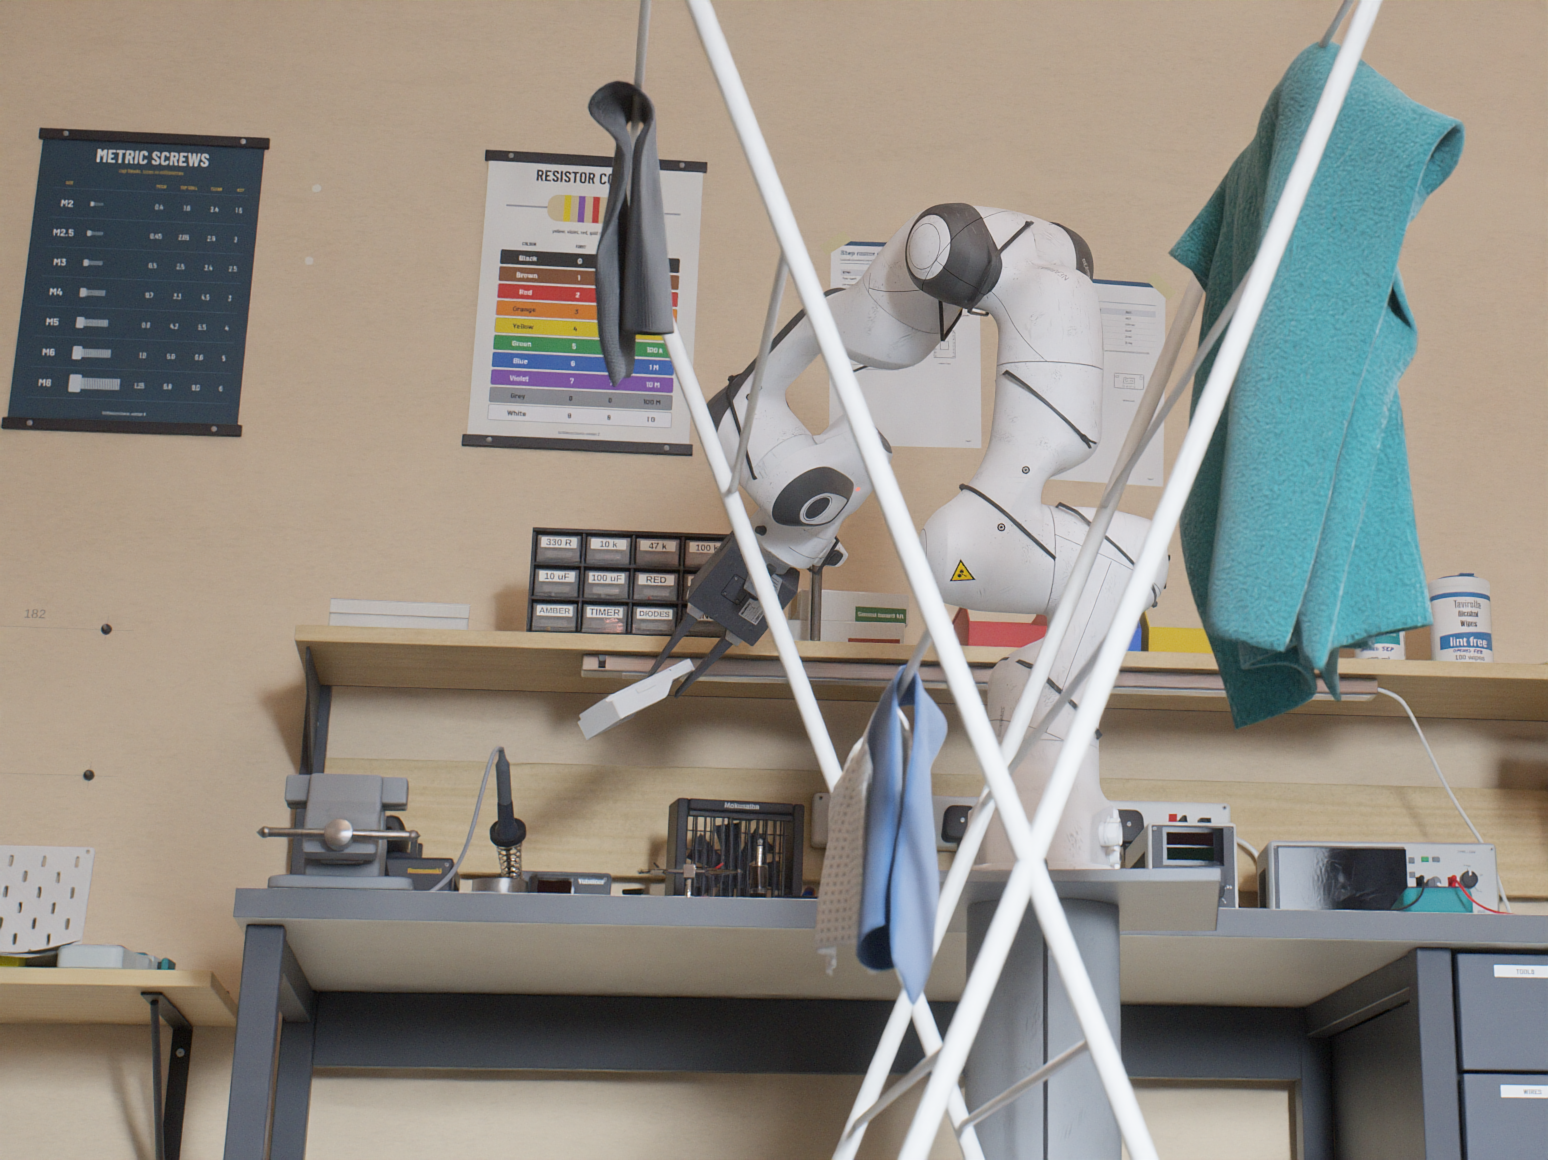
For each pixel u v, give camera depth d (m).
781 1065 3.949
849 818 2.180
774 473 3.502
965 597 3.173
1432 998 3.511
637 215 2.308
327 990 3.907
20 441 4.203
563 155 4.463
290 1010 3.771
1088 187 4.570
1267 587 2.098
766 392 3.556
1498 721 4.345
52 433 4.213
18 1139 3.867
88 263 4.307
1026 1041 2.970
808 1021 3.975
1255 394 2.155
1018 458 3.199
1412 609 2.125
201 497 4.208
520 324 4.361
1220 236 2.426
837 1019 3.981
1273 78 4.682
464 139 4.460
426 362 4.325
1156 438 4.433
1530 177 4.679
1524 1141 3.454
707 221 4.465
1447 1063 3.485
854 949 3.555
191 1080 3.922
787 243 1.917
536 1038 3.920
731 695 4.147
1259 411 2.147
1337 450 2.109
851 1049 3.969
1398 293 2.162
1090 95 4.628
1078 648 3.145
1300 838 4.201
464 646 3.878
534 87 4.507
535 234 4.416
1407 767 4.301
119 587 4.146
